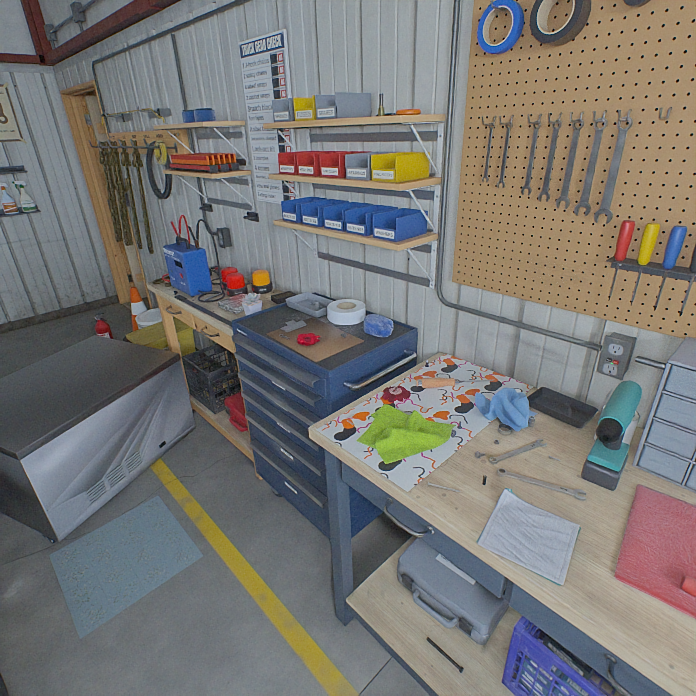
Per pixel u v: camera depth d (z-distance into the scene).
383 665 1.505
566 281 1.200
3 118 3.769
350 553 1.488
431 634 1.439
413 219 1.412
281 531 2.023
